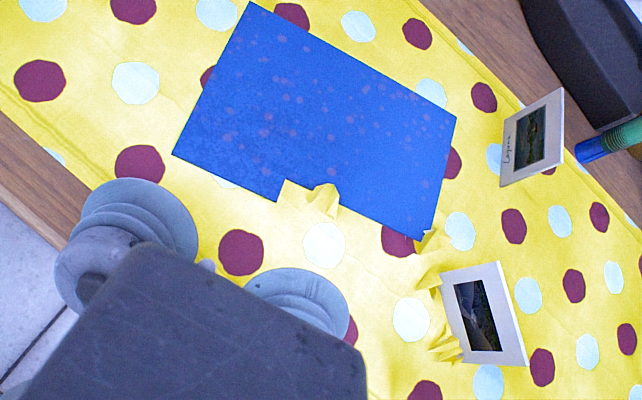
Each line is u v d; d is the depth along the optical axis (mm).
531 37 362
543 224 314
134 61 235
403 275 263
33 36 218
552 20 340
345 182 261
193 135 235
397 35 306
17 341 862
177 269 50
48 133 211
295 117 259
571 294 309
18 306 878
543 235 312
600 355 307
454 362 258
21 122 207
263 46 263
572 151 346
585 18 335
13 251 897
